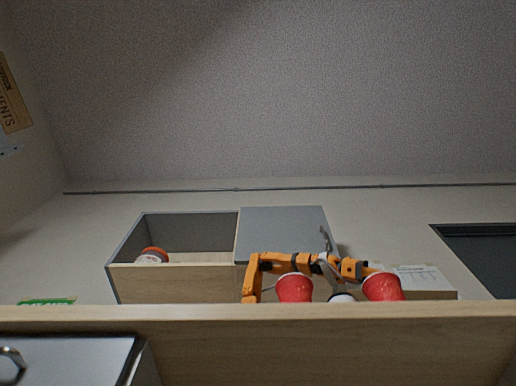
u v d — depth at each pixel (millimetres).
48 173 2175
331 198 2044
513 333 446
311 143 2251
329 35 1900
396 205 1932
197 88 2068
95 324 448
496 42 1905
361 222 1767
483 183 2134
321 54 1955
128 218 1891
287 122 2177
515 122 2152
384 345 463
